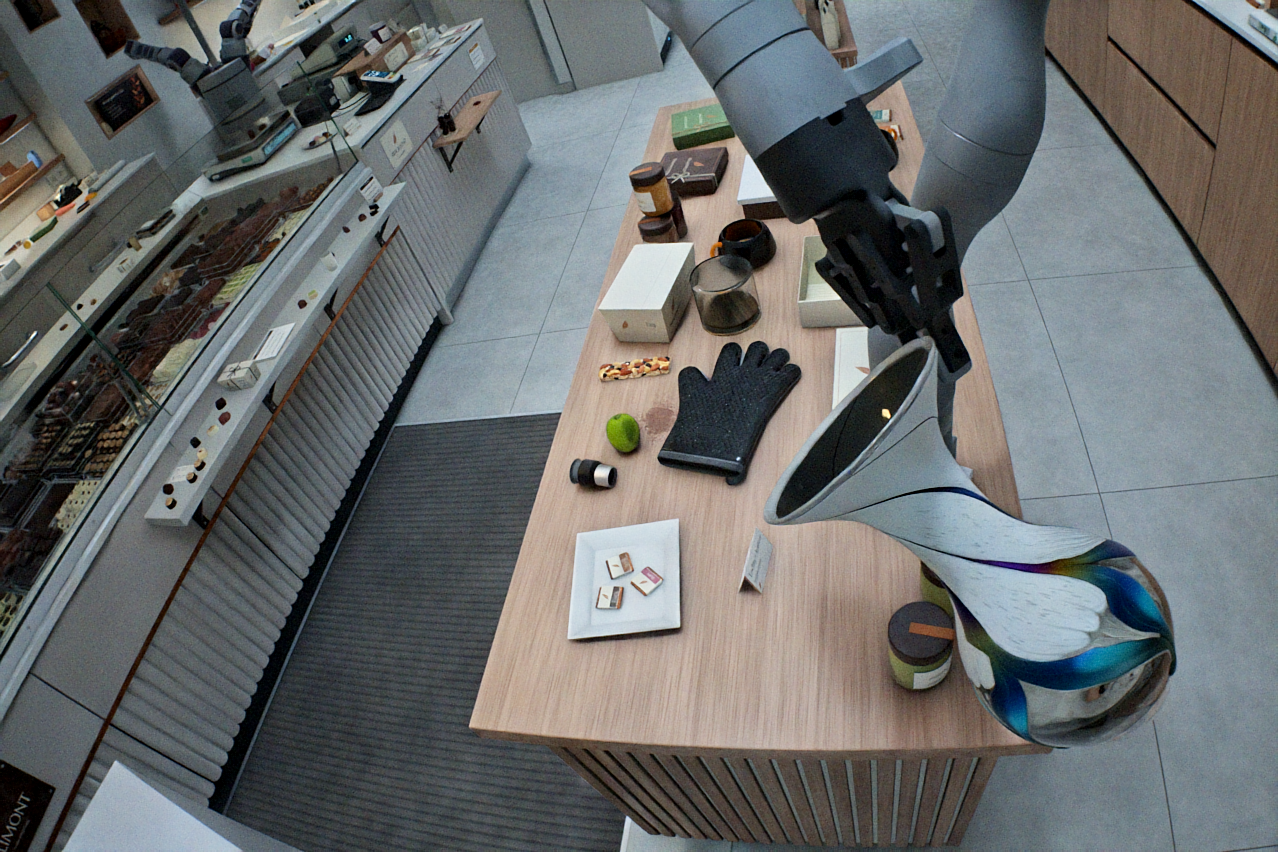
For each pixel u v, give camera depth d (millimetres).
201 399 1816
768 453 1063
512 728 867
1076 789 1227
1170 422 1730
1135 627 346
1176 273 2087
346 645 2041
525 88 4895
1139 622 347
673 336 1316
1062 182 2597
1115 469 1698
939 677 728
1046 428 1859
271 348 1961
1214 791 1112
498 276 3269
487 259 3415
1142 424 1758
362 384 2498
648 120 4054
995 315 2213
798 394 1128
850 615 847
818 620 855
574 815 1517
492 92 3306
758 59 381
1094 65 2679
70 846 816
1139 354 1920
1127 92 2387
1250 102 1535
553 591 1001
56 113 3795
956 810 1008
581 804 1532
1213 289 1988
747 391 1126
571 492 1123
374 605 2122
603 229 3290
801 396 1123
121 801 856
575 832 1487
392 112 2737
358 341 2503
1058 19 3010
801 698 792
